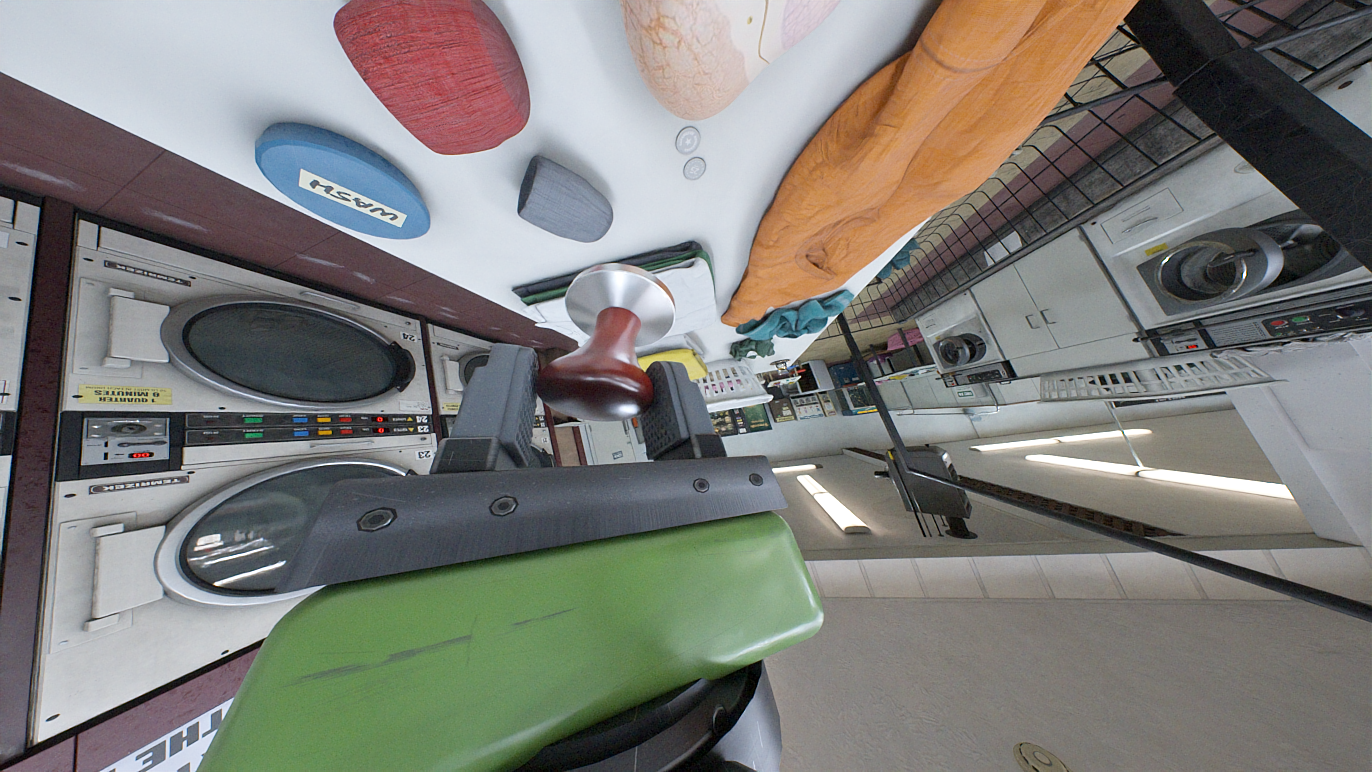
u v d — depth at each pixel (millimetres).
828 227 362
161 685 668
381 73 151
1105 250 1334
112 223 792
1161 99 967
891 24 194
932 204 338
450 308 1553
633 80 202
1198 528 1974
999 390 3378
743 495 69
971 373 2291
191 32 151
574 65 189
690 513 61
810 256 442
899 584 1674
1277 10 754
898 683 1191
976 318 2102
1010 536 2244
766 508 69
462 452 57
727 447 7603
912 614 1544
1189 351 1188
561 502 53
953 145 264
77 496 647
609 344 101
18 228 675
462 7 142
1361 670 983
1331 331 902
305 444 1000
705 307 535
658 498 60
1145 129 1050
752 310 588
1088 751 890
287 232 937
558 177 235
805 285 501
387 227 264
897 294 2477
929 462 2393
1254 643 1124
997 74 218
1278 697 946
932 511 2421
